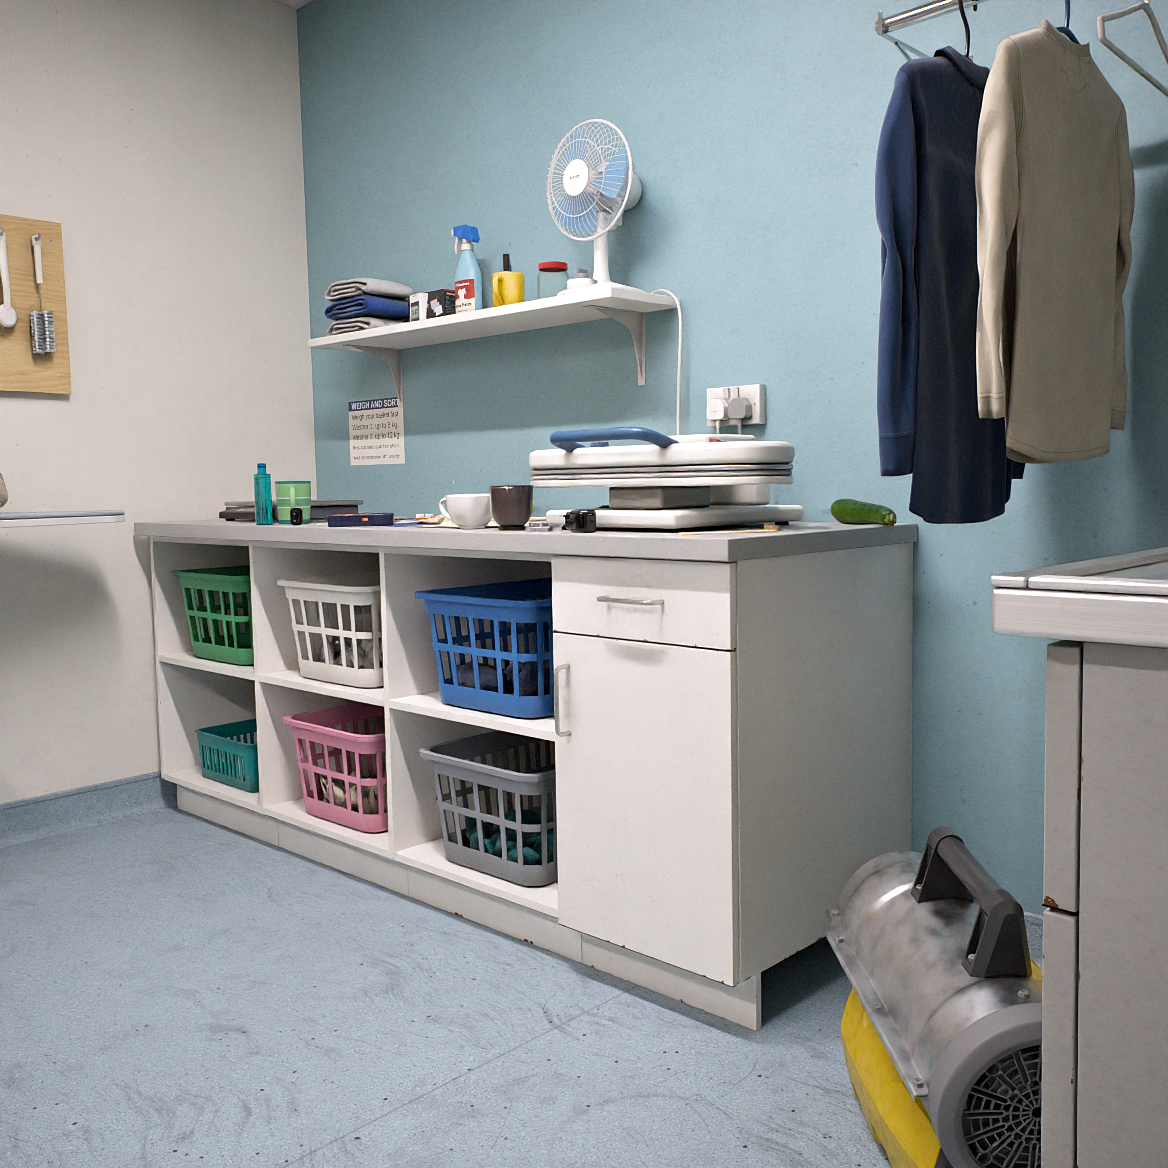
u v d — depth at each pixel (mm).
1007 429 1669
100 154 3223
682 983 2092
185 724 3411
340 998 2138
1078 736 610
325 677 2810
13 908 2638
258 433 3615
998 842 2238
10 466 3087
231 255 3522
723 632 1886
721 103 2557
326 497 3743
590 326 2879
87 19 3184
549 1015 2053
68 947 2406
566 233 2693
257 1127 1718
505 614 2306
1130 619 566
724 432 2617
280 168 3631
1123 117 1890
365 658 2813
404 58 3301
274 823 3046
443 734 2698
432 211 3267
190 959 2330
